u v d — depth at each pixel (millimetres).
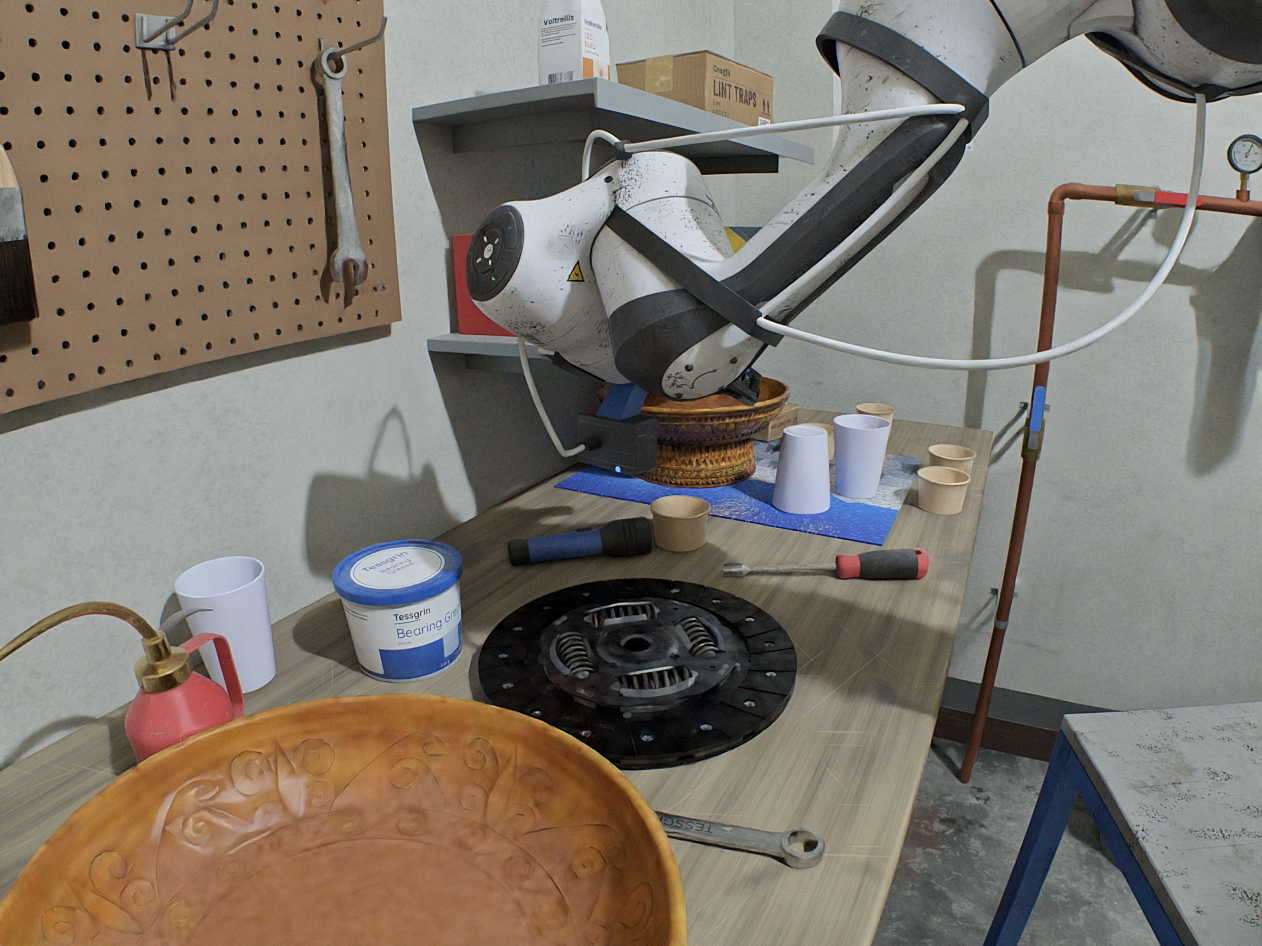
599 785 347
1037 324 1411
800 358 1694
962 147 377
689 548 871
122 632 575
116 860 297
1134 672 1486
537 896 328
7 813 433
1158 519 1383
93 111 464
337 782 384
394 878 338
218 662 582
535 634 676
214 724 457
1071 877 1298
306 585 758
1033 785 1577
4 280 411
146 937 279
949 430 1342
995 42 346
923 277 1502
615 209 471
